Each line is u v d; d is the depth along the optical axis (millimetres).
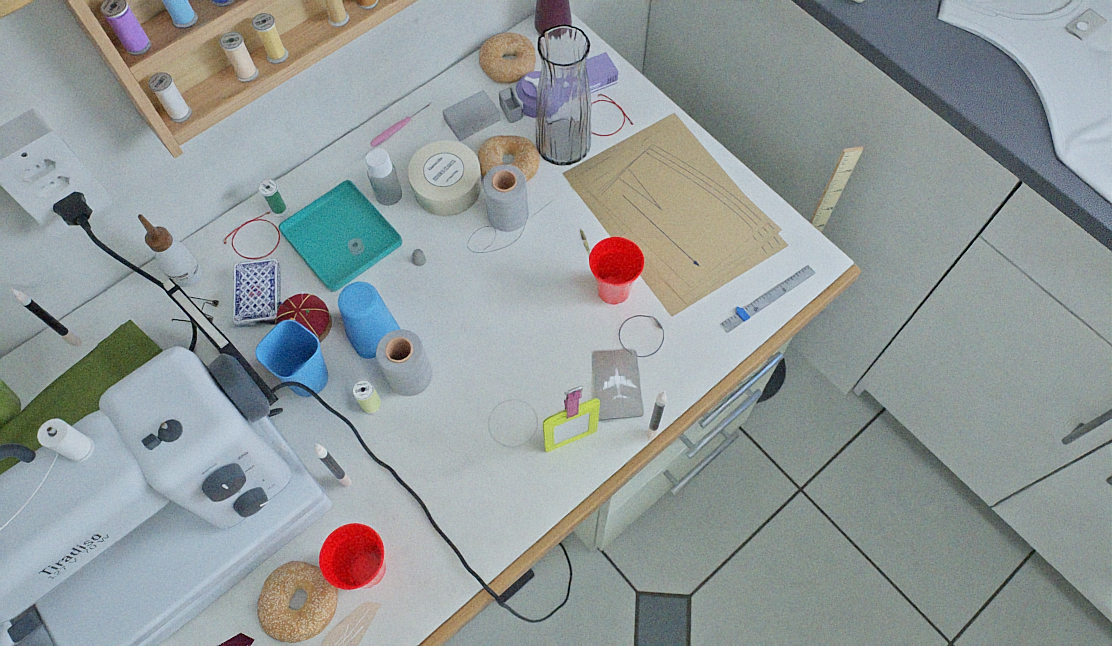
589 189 1245
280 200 1204
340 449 1084
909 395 1722
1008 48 1198
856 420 1903
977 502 1828
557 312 1164
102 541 815
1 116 904
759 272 1192
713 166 1264
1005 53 1202
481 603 1007
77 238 1085
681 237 1212
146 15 926
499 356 1137
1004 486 1654
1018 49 1199
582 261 1197
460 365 1132
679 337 1150
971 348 1482
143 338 1104
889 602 1742
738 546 1787
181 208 1170
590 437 1091
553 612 1639
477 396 1114
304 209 1213
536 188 1247
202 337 1147
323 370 1082
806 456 1868
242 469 854
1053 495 1551
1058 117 1150
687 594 1748
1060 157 1127
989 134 1145
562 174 1258
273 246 1205
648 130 1291
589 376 1126
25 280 1077
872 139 1362
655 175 1256
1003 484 1653
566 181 1253
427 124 1294
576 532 1777
